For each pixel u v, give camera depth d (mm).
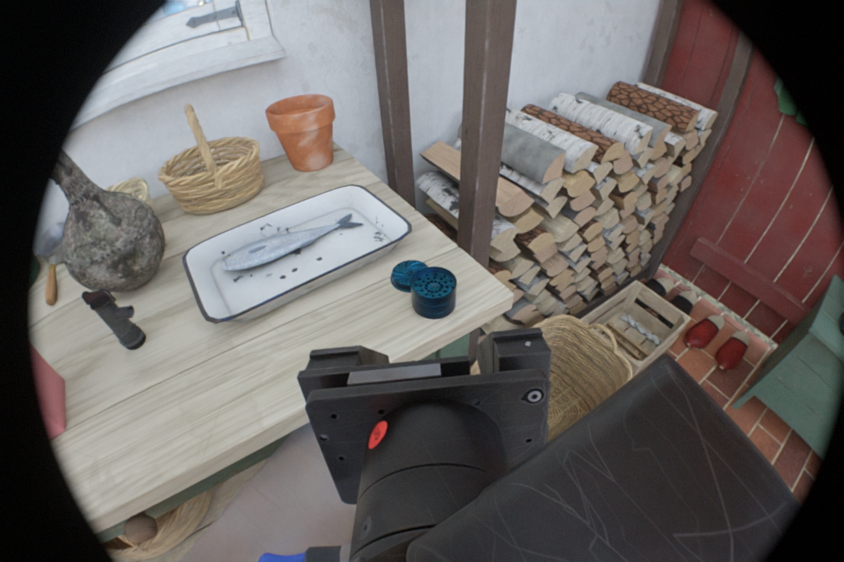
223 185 530
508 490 52
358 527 112
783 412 980
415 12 683
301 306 421
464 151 571
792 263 1108
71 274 369
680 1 959
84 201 352
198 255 458
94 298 325
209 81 562
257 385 348
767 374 988
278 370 360
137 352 374
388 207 509
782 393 966
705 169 1163
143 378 351
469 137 545
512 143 774
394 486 114
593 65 1059
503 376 145
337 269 423
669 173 1090
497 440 142
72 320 407
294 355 373
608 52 1057
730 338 1260
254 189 585
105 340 385
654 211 1153
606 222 1011
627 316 1377
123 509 268
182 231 532
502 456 137
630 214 1116
